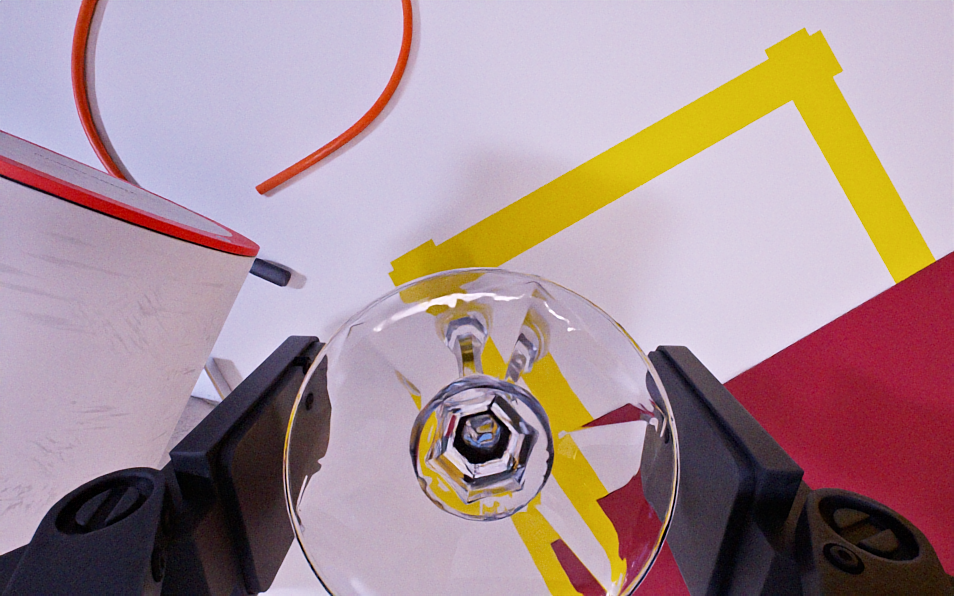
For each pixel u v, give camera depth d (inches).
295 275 12.48
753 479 2.31
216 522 2.35
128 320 4.95
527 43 12.65
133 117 12.40
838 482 12.70
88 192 4.44
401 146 12.56
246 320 12.45
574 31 12.68
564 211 12.64
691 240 12.73
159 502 2.07
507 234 12.60
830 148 12.82
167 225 4.91
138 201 5.66
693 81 12.75
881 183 12.85
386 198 12.54
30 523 4.91
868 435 12.73
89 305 4.61
